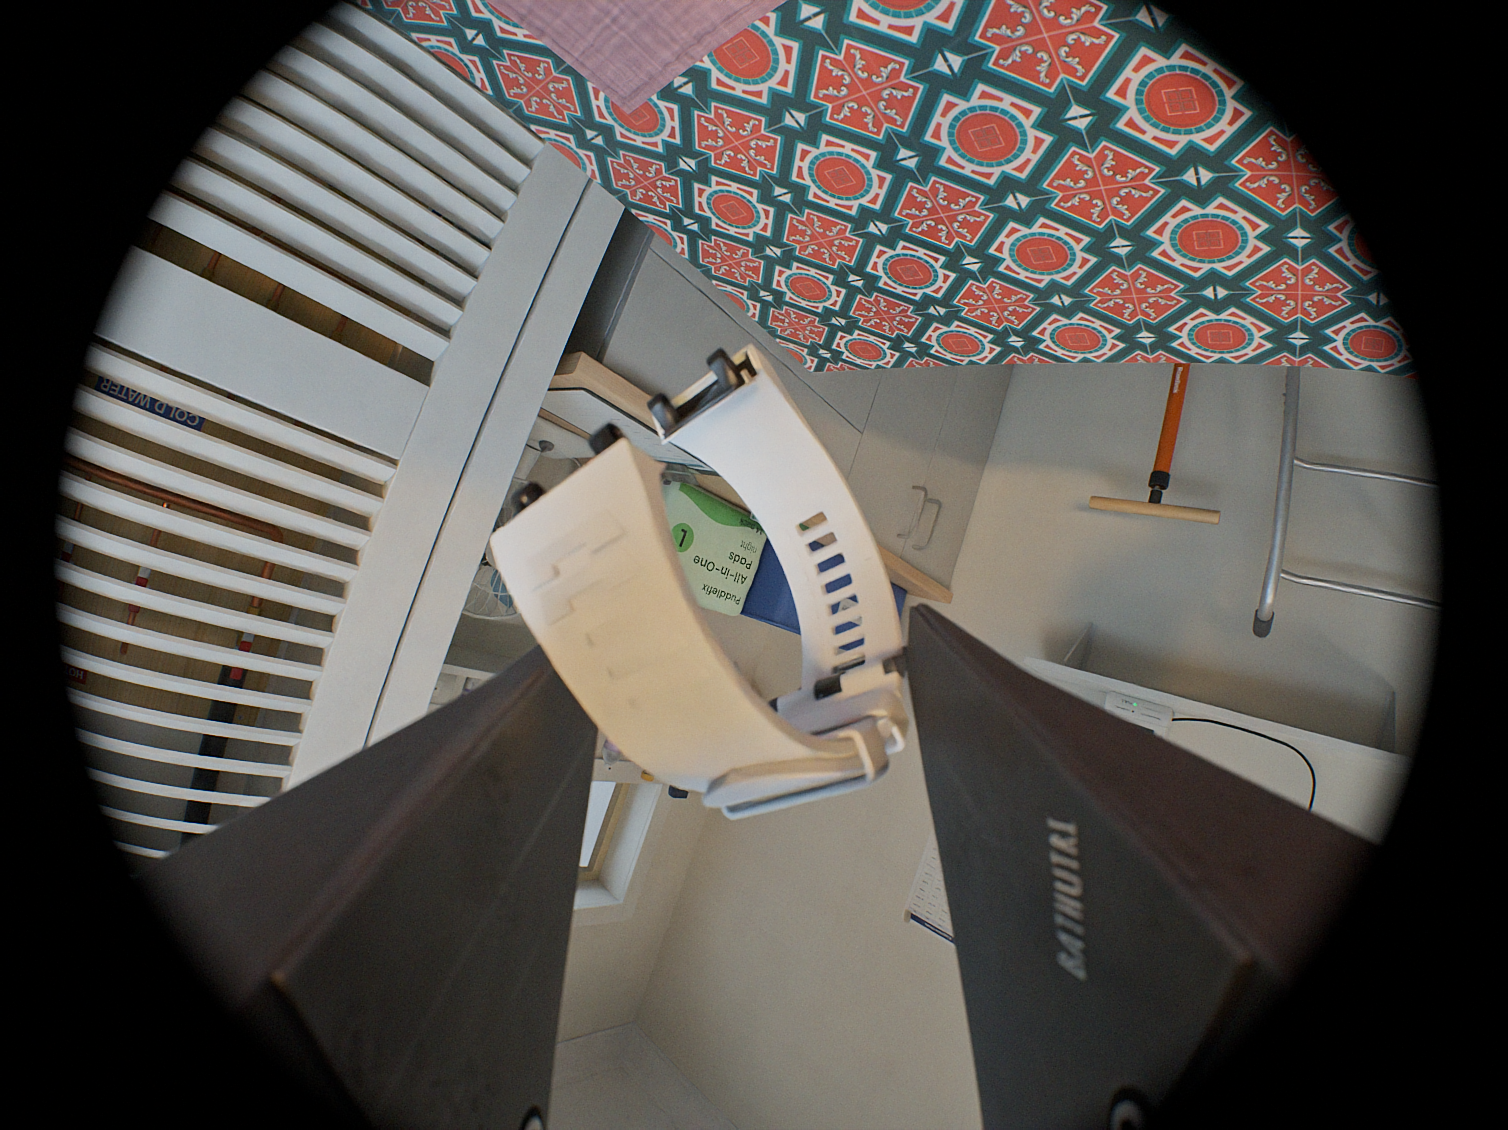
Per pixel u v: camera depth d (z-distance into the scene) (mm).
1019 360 551
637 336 859
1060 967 51
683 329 913
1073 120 295
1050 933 53
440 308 658
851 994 1550
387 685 682
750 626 2042
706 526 1243
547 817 73
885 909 1570
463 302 683
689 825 1999
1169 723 1206
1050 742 56
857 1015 1520
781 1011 1657
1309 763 1059
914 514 1508
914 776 1635
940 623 87
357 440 616
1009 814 62
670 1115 1674
